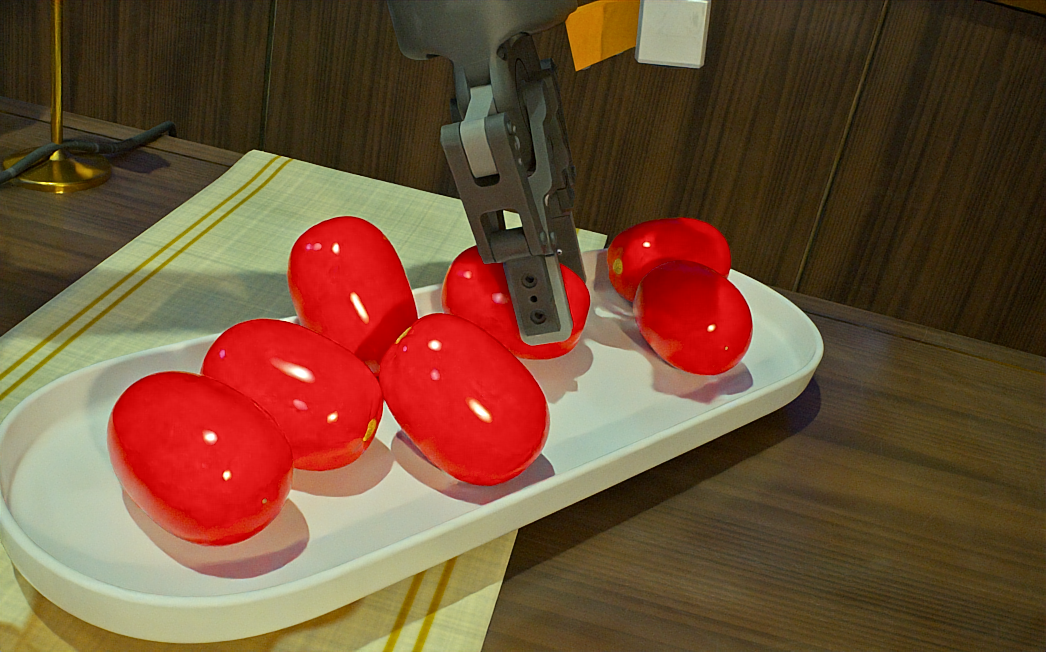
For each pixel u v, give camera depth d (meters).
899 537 0.431
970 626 0.386
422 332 0.362
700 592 0.379
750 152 1.100
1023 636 0.385
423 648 0.329
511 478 0.372
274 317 0.498
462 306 0.449
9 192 0.569
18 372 0.419
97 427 0.368
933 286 1.119
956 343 0.619
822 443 0.488
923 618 0.386
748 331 0.466
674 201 1.141
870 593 0.394
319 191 0.642
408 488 0.373
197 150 0.674
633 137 1.120
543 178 0.411
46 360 0.430
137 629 0.286
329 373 0.350
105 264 0.513
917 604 0.393
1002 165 1.048
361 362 0.364
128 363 0.382
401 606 0.343
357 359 0.363
